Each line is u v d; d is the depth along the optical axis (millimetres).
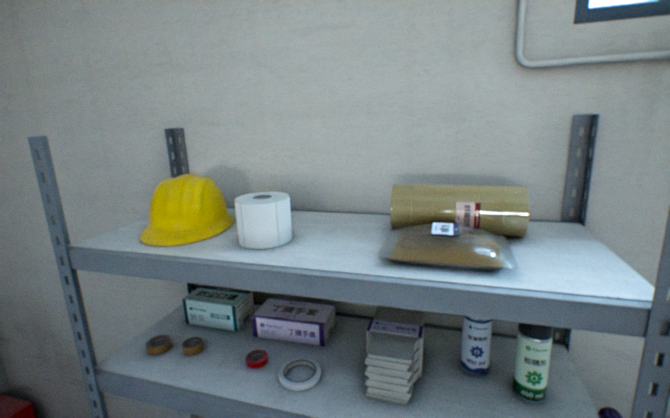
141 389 888
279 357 969
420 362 860
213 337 1070
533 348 757
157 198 893
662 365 523
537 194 932
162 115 1218
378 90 990
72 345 1657
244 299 1122
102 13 1195
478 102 923
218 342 1045
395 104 985
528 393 783
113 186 1358
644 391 538
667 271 493
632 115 834
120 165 1324
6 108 1429
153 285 1416
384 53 963
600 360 982
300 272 678
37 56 1320
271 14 1029
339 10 972
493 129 928
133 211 1357
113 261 813
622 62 817
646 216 872
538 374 766
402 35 940
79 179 1401
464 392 823
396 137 1005
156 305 1436
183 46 1135
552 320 558
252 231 794
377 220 985
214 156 1195
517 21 849
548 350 757
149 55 1179
